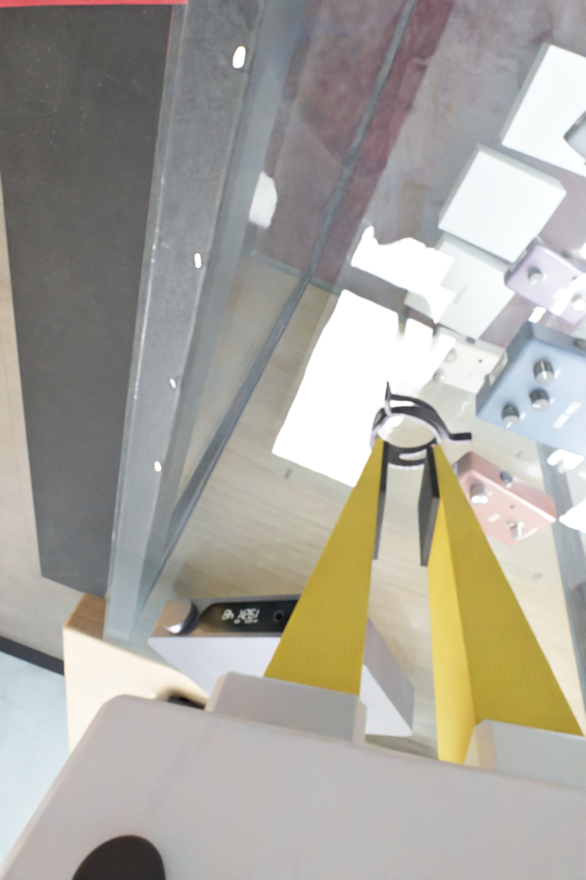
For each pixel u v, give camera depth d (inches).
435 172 32.54
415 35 28.12
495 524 20.92
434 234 35.16
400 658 20.89
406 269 37.30
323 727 2.28
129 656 17.70
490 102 29.37
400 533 25.59
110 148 42.49
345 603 3.28
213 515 22.63
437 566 4.45
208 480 23.11
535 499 20.11
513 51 27.57
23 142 43.86
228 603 12.22
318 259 38.38
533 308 36.99
